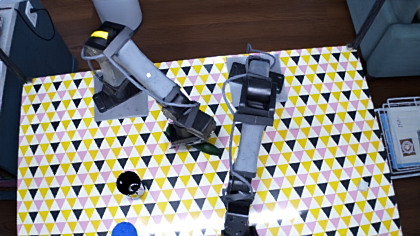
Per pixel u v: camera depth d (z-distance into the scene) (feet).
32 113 4.370
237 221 3.186
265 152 4.162
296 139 4.209
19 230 3.872
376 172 4.053
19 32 5.030
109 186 4.050
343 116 4.298
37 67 5.655
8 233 6.478
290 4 8.179
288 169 4.089
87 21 8.105
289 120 4.291
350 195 3.970
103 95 4.334
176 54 7.753
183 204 3.973
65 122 4.322
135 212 3.947
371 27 6.417
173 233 3.866
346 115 4.302
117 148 4.202
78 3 8.296
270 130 4.252
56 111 4.374
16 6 4.722
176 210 3.951
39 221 3.911
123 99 4.337
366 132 4.223
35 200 3.995
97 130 4.282
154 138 4.239
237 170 3.278
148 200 3.992
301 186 4.019
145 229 3.883
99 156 4.172
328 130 4.240
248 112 3.062
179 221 3.910
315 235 3.828
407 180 6.731
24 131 4.289
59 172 4.109
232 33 7.916
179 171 4.101
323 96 4.391
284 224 3.879
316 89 4.424
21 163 4.149
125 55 3.055
